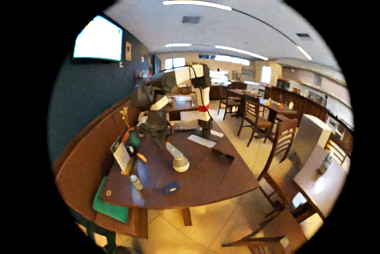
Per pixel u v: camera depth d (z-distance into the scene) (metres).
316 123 0.809
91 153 0.530
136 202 0.320
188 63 5.798
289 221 0.338
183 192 0.393
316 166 0.395
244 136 2.126
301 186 0.324
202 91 0.520
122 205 0.295
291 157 1.337
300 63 2.530
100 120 0.753
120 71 1.153
